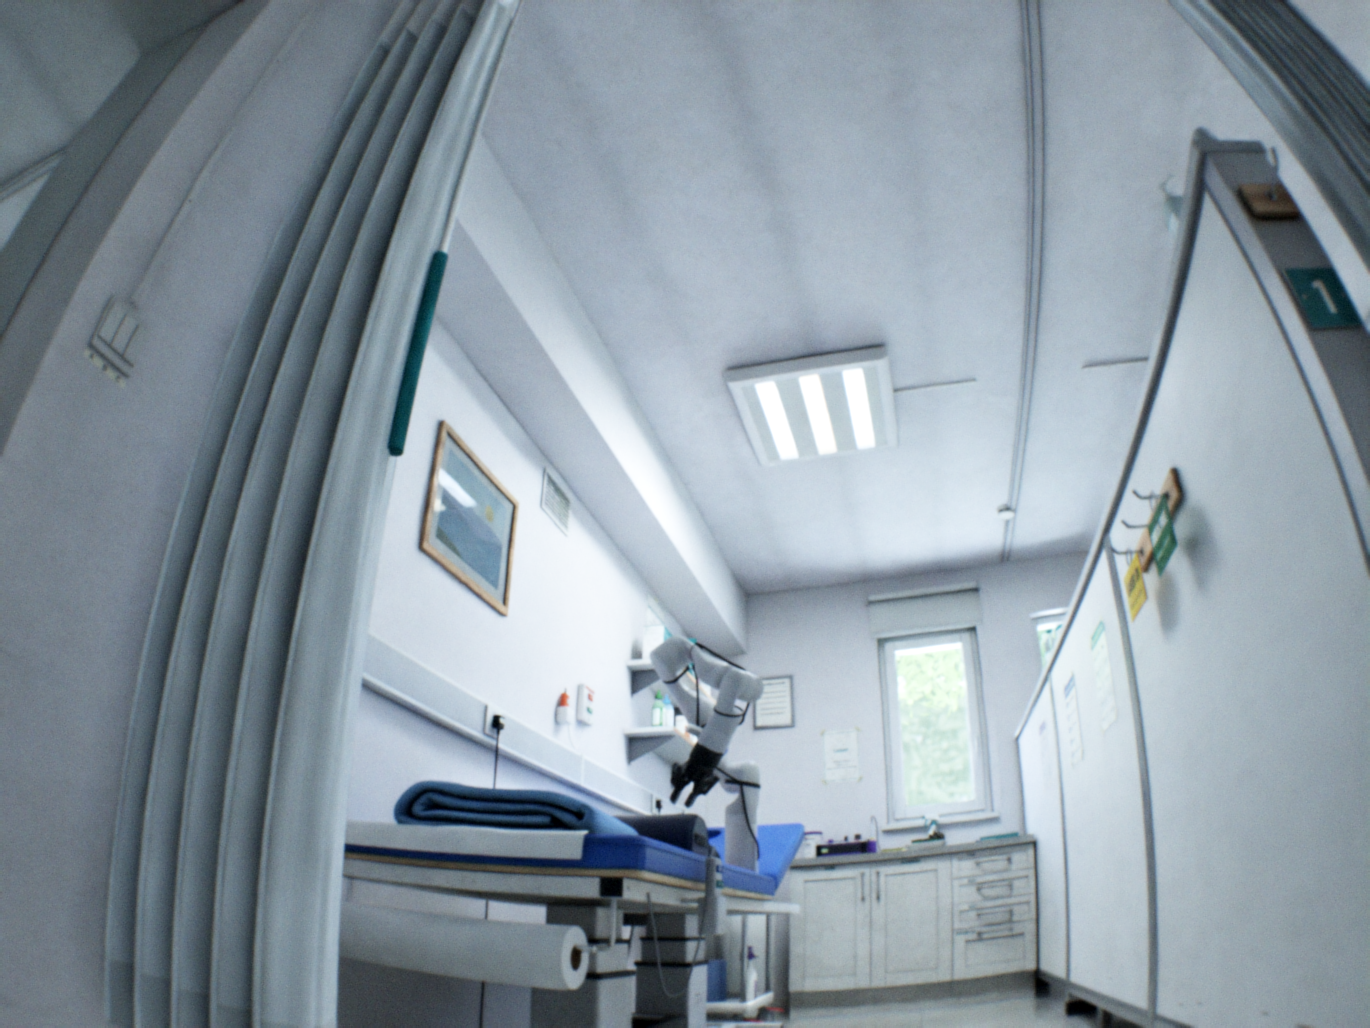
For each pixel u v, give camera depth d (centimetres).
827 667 469.5
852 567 469.8
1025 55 180.1
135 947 64.5
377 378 93.3
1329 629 76.2
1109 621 201.2
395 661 187.8
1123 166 209.3
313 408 91.7
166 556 88.3
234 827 68.8
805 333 295.2
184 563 90.4
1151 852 156.4
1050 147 208.7
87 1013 67.1
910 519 417.6
